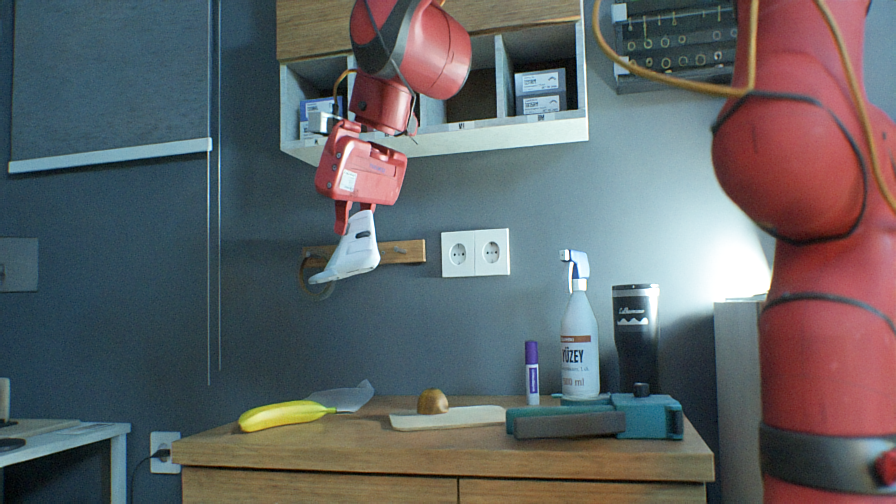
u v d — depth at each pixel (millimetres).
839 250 546
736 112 488
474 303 1354
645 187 1278
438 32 803
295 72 1345
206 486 927
